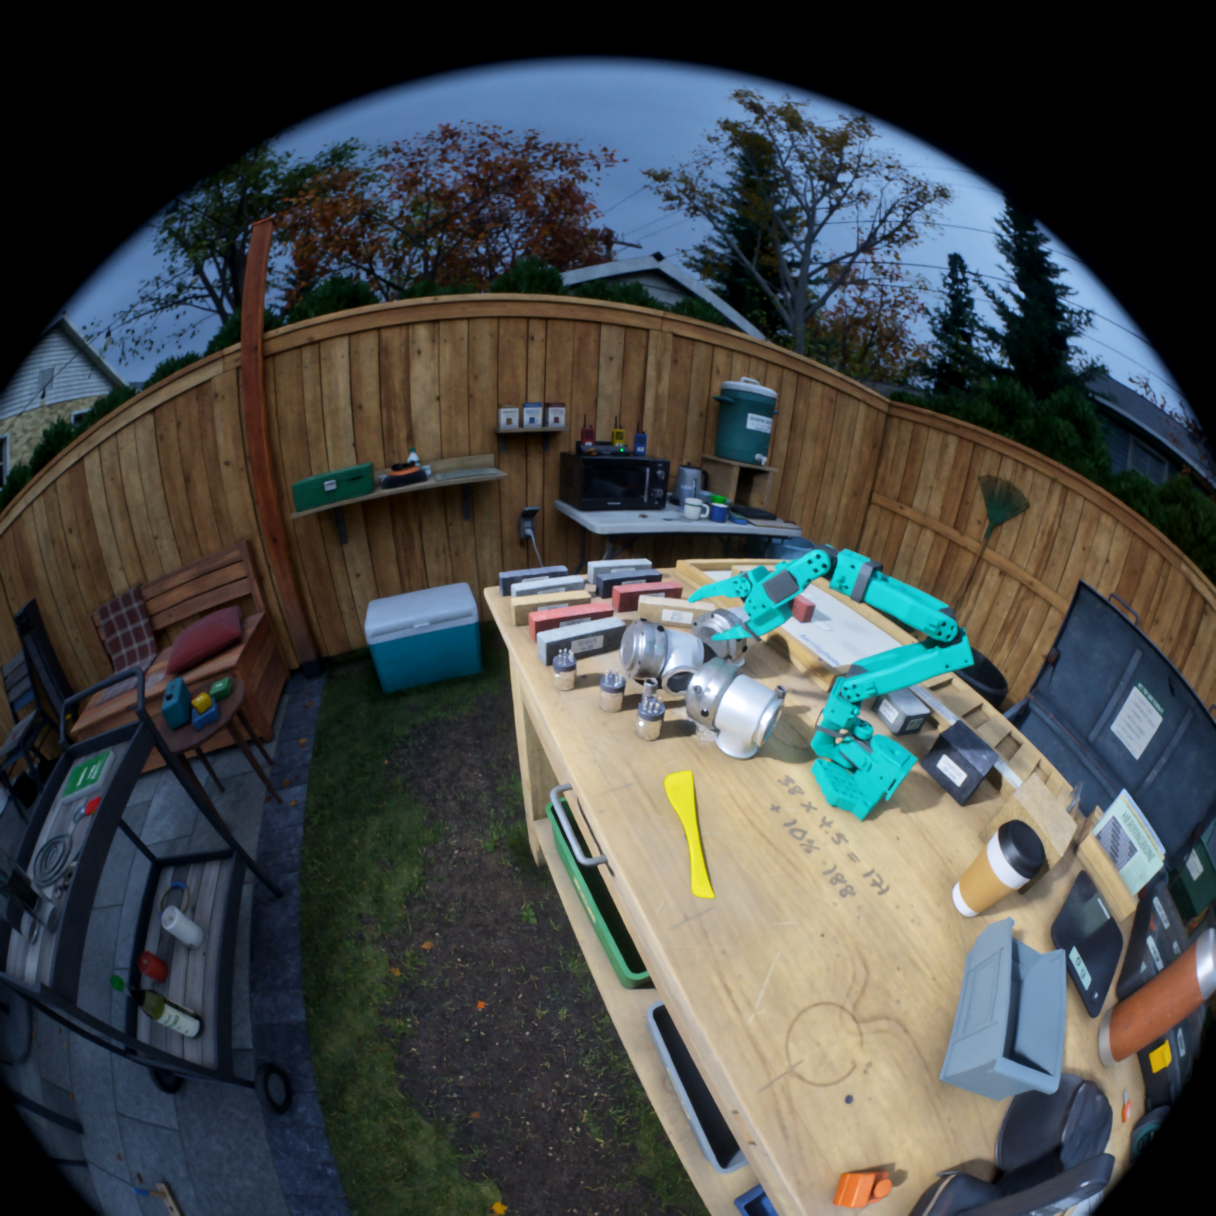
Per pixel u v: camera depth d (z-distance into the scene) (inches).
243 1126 21.06
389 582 78.56
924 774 18.08
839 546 116.19
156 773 55.83
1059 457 50.60
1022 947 9.28
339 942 40.84
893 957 11.30
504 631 26.05
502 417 61.61
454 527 76.65
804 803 16.61
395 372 51.02
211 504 50.01
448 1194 22.01
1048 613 61.84
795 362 69.28
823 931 12.34
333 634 80.11
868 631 29.12
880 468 97.68
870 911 12.75
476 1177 24.06
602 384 65.76
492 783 60.80
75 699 19.67
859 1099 7.87
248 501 53.61
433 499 71.09
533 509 73.39
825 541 112.86
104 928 30.89
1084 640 37.10
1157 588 25.35
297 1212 15.37
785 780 17.54
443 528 75.89
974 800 16.71
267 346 35.28
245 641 57.54
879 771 15.14
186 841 46.73
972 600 84.64
